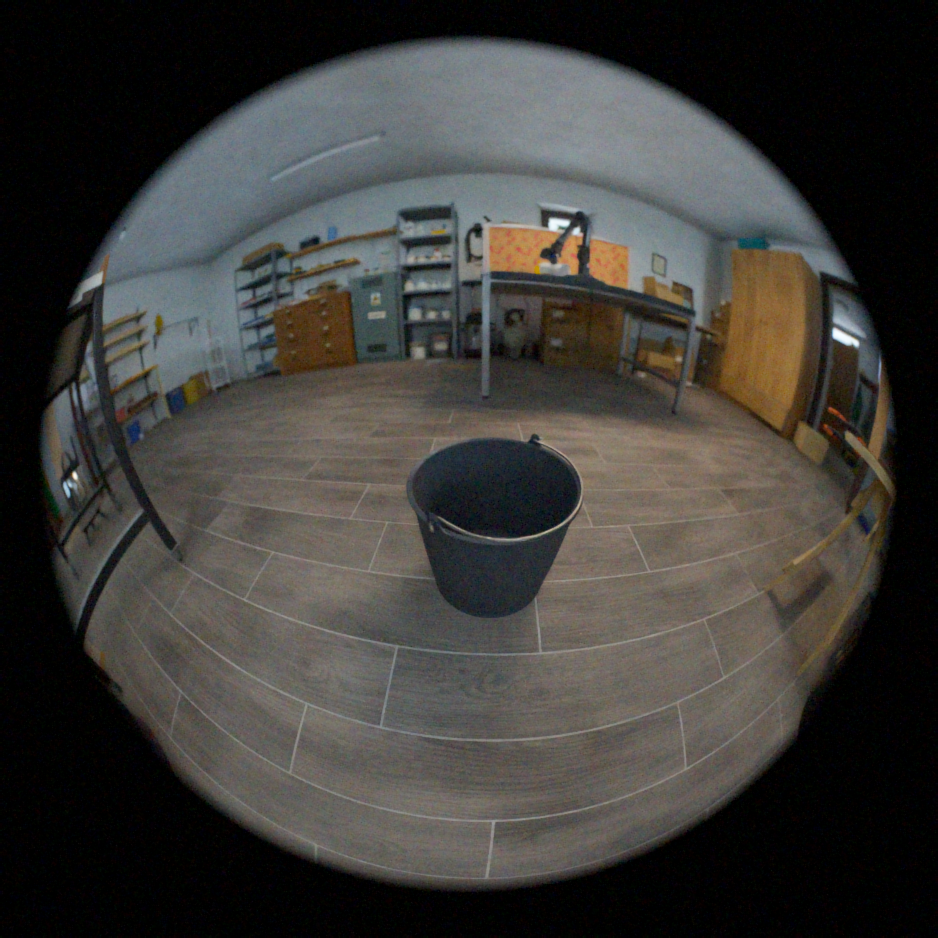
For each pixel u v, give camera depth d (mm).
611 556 600
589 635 430
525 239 1825
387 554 628
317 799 111
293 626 427
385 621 472
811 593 244
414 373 2259
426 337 3090
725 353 2050
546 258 1276
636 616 446
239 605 433
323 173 1295
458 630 463
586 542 648
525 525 630
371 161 1330
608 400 1666
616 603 484
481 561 359
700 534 615
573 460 998
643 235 2032
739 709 149
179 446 1240
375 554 626
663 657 346
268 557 579
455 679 374
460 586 424
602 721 270
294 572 552
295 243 2286
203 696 193
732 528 606
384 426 1285
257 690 274
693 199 1088
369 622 467
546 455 522
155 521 395
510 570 371
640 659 359
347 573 570
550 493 536
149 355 1611
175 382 2317
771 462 965
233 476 910
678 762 128
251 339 3031
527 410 1448
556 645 422
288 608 463
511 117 735
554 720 291
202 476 904
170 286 1535
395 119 704
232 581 486
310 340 2600
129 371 1288
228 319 2795
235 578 496
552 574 572
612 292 1150
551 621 470
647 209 1778
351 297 2437
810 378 918
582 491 400
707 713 192
